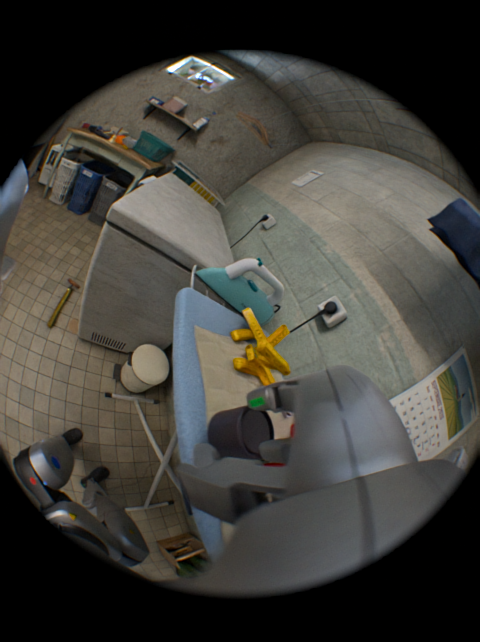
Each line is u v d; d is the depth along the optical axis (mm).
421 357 260
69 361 568
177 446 759
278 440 128
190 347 250
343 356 432
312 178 761
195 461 63
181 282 547
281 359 317
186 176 1072
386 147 316
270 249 798
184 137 871
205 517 104
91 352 709
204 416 203
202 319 308
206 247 575
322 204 658
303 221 711
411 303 316
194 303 312
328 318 455
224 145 1039
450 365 172
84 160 525
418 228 299
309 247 639
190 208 674
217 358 285
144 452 660
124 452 572
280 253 741
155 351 773
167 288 554
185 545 309
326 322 457
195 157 1106
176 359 230
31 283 423
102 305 528
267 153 1156
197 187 1103
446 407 143
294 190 845
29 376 312
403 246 350
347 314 462
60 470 77
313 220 670
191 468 55
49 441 106
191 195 826
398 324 337
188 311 287
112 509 133
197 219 664
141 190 394
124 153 564
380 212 430
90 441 458
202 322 304
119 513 129
